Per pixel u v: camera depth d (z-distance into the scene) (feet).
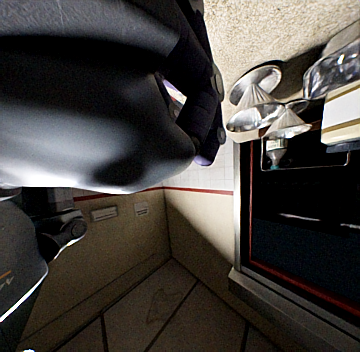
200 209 3.826
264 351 2.641
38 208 0.981
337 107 0.758
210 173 3.278
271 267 2.757
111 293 3.831
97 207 3.432
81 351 2.772
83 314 3.280
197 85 0.194
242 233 2.906
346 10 0.400
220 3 0.370
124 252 4.108
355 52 0.543
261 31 0.448
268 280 2.467
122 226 4.017
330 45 0.471
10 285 0.631
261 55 0.539
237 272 2.881
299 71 0.635
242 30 0.442
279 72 0.607
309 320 1.893
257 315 2.951
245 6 0.379
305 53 0.539
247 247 3.025
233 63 0.572
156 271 5.037
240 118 0.874
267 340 2.812
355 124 0.701
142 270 4.705
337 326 1.823
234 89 0.719
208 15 0.396
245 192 2.820
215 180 3.193
